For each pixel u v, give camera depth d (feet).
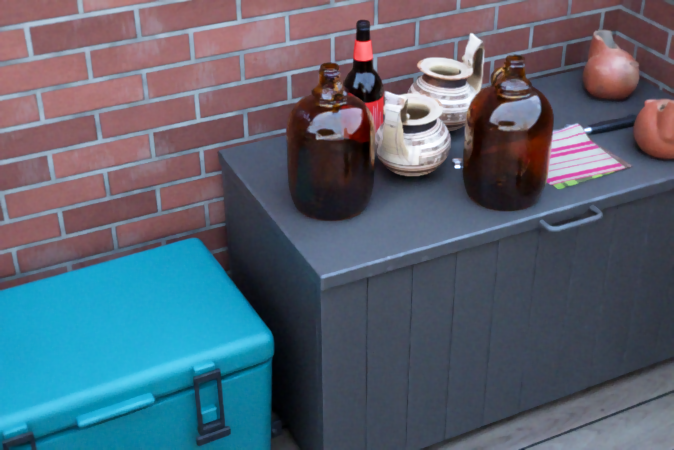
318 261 5.978
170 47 6.797
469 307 6.603
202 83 7.032
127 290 6.628
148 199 7.291
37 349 6.125
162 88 6.917
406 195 6.610
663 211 7.000
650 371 7.930
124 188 7.162
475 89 7.297
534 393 7.357
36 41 6.378
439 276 6.342
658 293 7.432
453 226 6.291
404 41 7.604
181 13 6.714
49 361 6.031
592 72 7.713
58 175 6.890
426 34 7.661
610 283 7.128
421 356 6.629
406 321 6.408
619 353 7.580
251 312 6.430
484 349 6.873
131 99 6.855
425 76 7.178
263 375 6.363
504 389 7.181
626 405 7.607
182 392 6.144
